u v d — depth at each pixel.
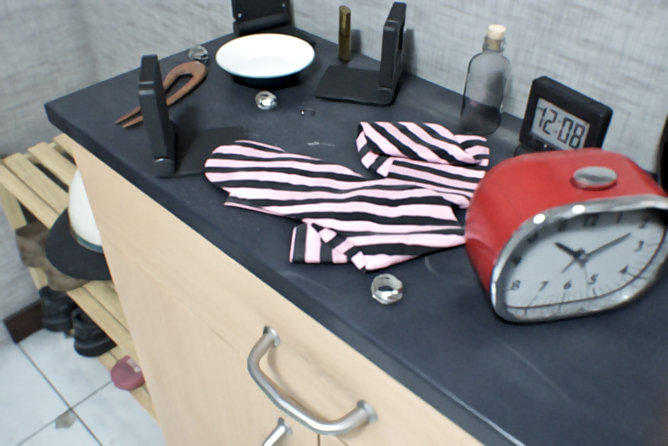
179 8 0.995
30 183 1.176
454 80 0.681
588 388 0.373
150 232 0.625
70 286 1.226
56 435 1.319
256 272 0.471
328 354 0.478
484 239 0.377
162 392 0.913
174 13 1.012
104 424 1.342
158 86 0.511
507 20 0.602
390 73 0.610
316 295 0.430
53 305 1.363
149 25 1.087
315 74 0.690
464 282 0.442
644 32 0.518
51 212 1.110
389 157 0.559
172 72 0.675
